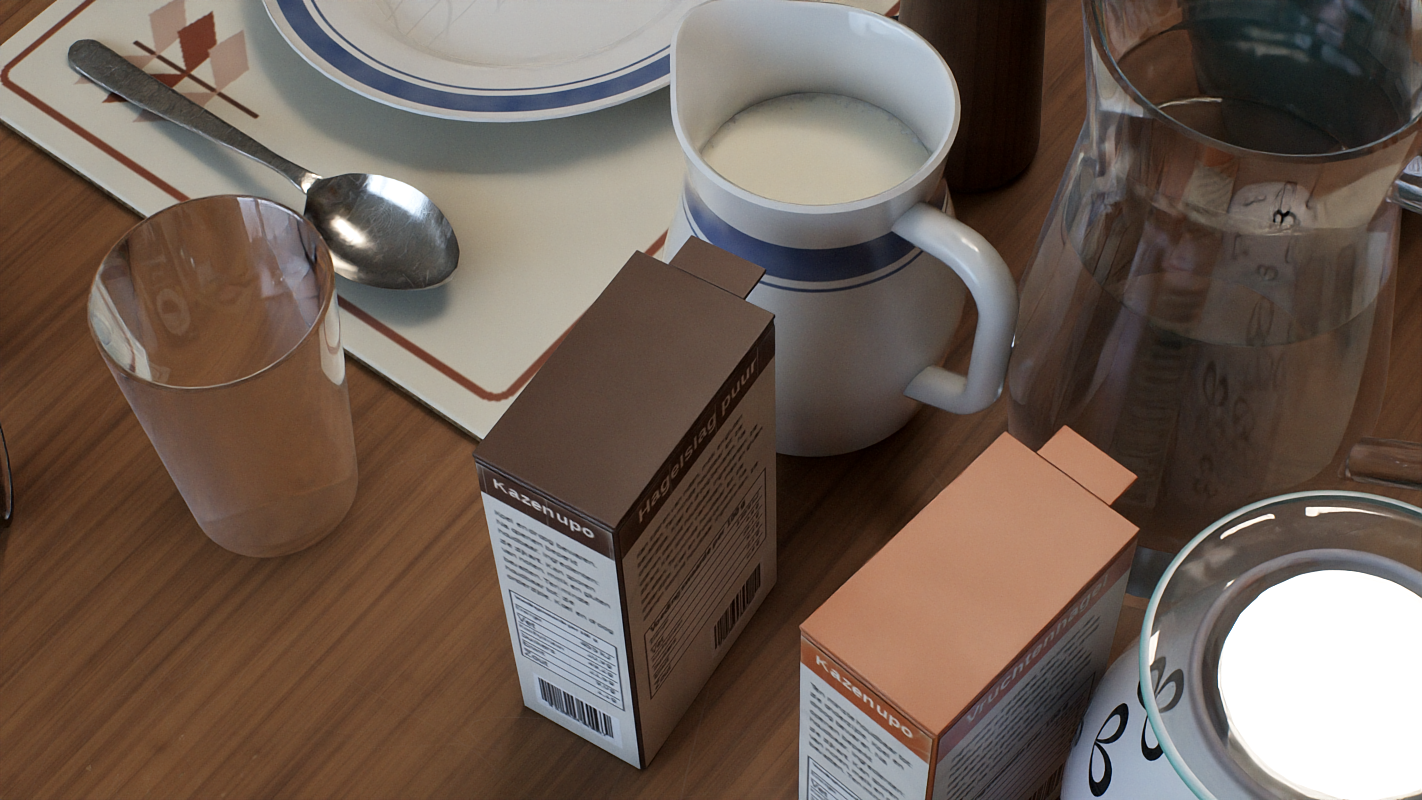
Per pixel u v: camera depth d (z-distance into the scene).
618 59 0.813
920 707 0.531
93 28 0.857
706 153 0.690
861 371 0.685
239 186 0.807
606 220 0.792
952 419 0.745
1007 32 0.740
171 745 0.682
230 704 0.690
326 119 0.824
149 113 0.829
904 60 0.675
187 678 0.696
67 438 0.750
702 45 0.678
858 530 0.721
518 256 0.784
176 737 0.684
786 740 0.679
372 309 0.772
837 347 0.676
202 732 0.685
